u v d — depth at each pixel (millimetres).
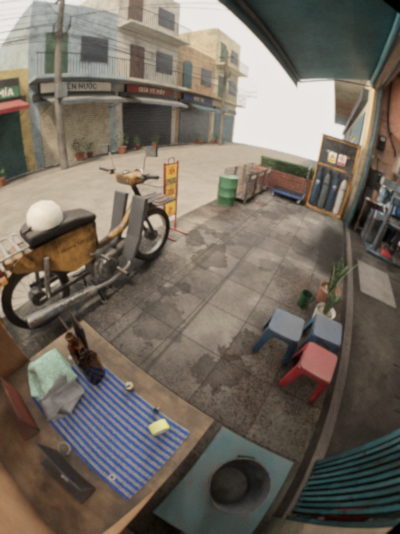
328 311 1538
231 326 1647
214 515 579
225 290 1978
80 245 1428
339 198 3778
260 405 1132
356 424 910
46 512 235
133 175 1557
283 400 1144
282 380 1207
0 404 443
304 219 3535
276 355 1426
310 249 2673
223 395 1199
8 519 135
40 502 253
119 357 646
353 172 3316
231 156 9299
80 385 546
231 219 3252
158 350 1457
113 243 1832
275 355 1426
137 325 1623
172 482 771
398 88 1838
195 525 538
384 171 2973
